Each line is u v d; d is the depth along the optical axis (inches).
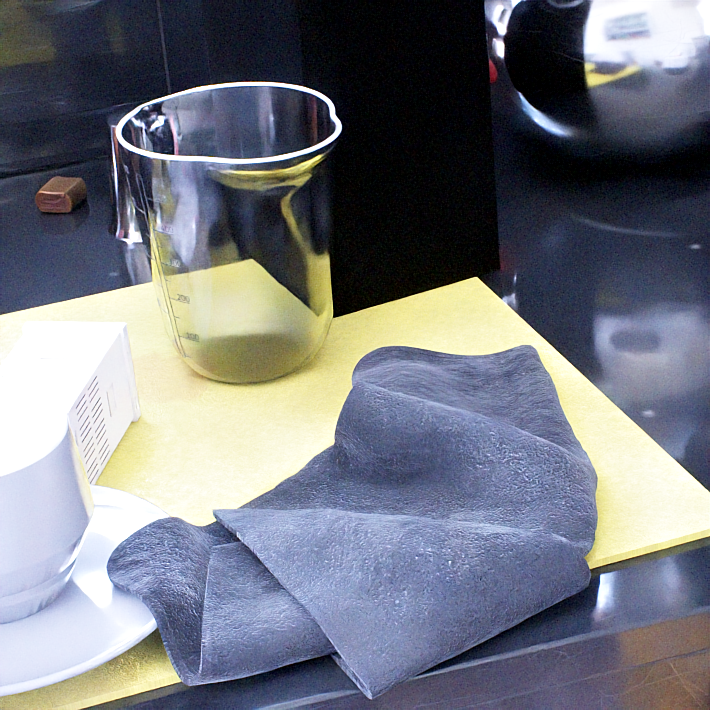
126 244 44.04
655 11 41.44
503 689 29.20
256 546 30.11
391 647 28.48
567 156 44.98
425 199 39.32
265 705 28.35
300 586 29.41
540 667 29.21
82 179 46.57
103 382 34.49
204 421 35.92
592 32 41.70
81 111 48.47
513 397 35.19
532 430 34.01
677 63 41.67
